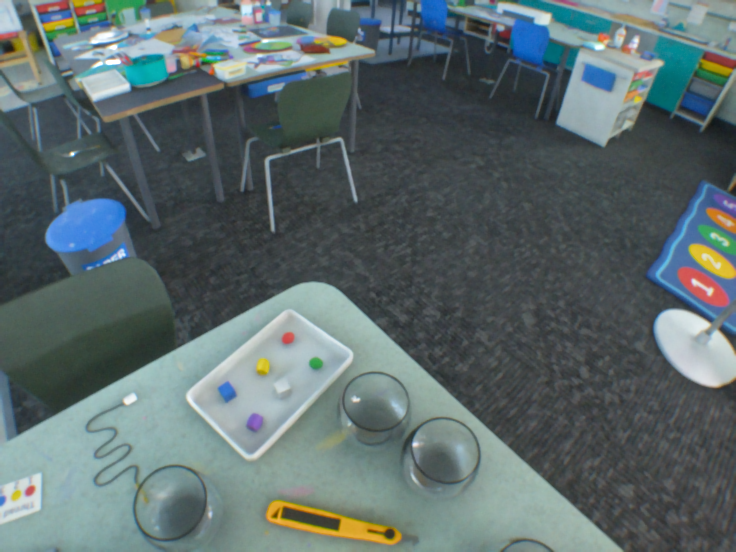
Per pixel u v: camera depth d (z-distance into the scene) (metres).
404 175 2.301
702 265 1.874
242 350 0.593
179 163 2.310
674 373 1.380
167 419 0.516
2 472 0.432
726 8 3.166
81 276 0.610
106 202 1.368
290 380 0.573
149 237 1.808
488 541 0.424
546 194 2.261
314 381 0.574
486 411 1.268
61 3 3.123
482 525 0.438
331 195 2.115
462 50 4.656
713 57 3.120
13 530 0.387
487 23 5.272
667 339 1.475
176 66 1.779
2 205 1.962
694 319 1.560
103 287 0.635
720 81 3.160
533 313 1.587
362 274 1.702
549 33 2.654
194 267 1.680
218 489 0.455
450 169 2.387
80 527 0.400
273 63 1.794
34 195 2.040
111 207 1.346
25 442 0.464
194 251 1.753
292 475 0.477
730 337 1.520
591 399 1.301
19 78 3.730
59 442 0.471
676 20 3.541
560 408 1.276
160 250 1.746
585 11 3.801
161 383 0.556
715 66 3.124
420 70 3.850
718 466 1.106
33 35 4.509
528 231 1.986
